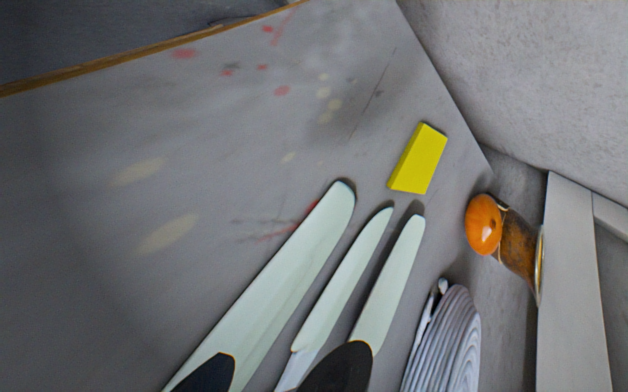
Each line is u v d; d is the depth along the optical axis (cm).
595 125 34.7
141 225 12.3
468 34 35.6
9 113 10.3
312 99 16.8
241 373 15.6
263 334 16.0
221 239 14.3
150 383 13.7
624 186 42.5
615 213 47.0
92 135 11.2
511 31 30.1
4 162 10.4
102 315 12.3
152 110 12.0
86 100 11.0
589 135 37.4
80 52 56.5
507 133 55.4
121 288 12.4
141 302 12.9
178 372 14.0
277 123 15.3
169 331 13.7
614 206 47.8
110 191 11.7
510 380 41.0
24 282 11.0
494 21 30.4
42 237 11.0
